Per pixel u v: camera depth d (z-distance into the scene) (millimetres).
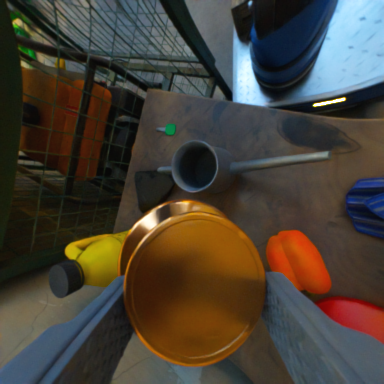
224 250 85
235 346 80
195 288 82
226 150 374
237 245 87
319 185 314
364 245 293
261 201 355
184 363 77
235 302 83
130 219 499
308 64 665
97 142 692
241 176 369
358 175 292
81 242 405
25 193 919
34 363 53
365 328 280
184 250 83
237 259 86
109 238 359
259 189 355
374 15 690
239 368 418
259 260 87
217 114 386
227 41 1144
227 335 81
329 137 306
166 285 80
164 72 1010
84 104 612
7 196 372
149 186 437
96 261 319
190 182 361
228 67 1147
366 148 288
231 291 83
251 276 86
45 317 403
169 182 419
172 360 77
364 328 281
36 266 466
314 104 772
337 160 302
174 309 79
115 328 75
